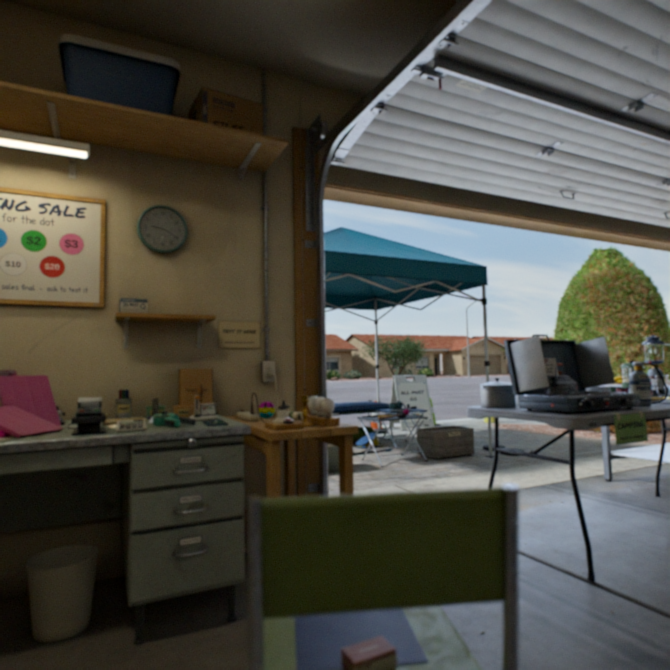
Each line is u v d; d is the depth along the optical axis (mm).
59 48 2100
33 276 2236
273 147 2471
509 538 691
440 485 3960
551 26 1858
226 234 2661
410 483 4048
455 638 922
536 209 3760
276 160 2826
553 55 2031
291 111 2893
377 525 681
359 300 7312
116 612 1960
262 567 662
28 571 1775
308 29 2507
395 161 2862
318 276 2804
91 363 2322
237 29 2497
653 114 2527
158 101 2207
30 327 2223
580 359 2776
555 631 1758
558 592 2058
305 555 671
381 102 2351
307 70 2851
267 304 2715
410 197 3234
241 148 2475
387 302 7145
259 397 2674
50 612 1749
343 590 679
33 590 1759
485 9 1763
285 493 2596
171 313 2502
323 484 2699
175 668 1582
